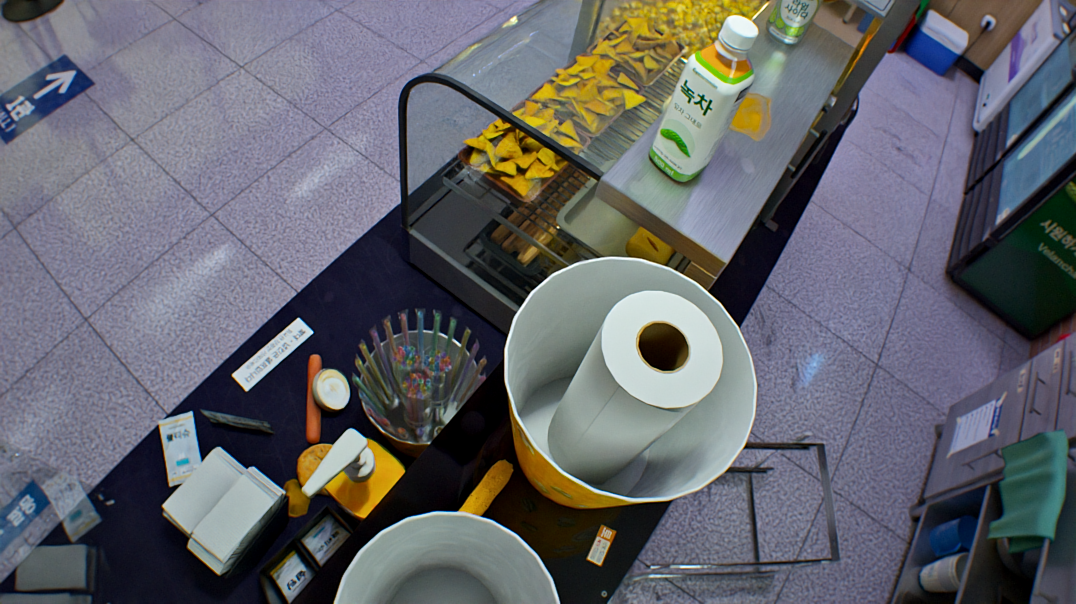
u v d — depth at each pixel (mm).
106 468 1641
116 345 1853
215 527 771
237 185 2281
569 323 572
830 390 2244
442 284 1158
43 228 2019
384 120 2583
